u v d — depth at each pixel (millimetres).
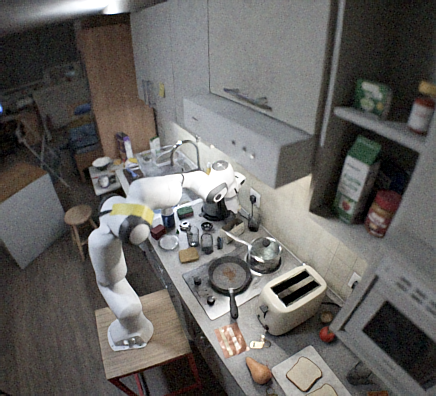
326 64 486
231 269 1218
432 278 344
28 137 4730
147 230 741
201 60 893
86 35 1830
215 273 1198
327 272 1115
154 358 987
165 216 1425
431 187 371
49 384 1372
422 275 356
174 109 1275
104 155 2586
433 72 492
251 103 738
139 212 729
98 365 1560
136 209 731
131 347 1013
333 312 1025
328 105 534
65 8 2758
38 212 2306
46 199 2370
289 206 1219
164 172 1953
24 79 4607
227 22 690
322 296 927
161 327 1114
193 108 831
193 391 1465
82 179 3498
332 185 714
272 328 921
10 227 2023
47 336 1686
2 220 1929
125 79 2237
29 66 4533
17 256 2139
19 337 1627
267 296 906
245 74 713
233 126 662
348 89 536
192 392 1459
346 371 805
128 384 1472
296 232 1232
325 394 725
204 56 866
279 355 884
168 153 1927
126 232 697
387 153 696
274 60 597
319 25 450
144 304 1212
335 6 417
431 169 362
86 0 2536
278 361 865
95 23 1987
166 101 1339
